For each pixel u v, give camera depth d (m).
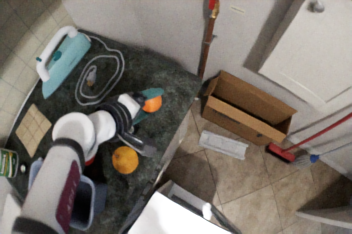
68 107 0.557
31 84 0.565
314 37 0.404
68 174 0.151
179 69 0.594
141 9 0.932
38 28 0.469
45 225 0.091
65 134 0.193
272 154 1.359
